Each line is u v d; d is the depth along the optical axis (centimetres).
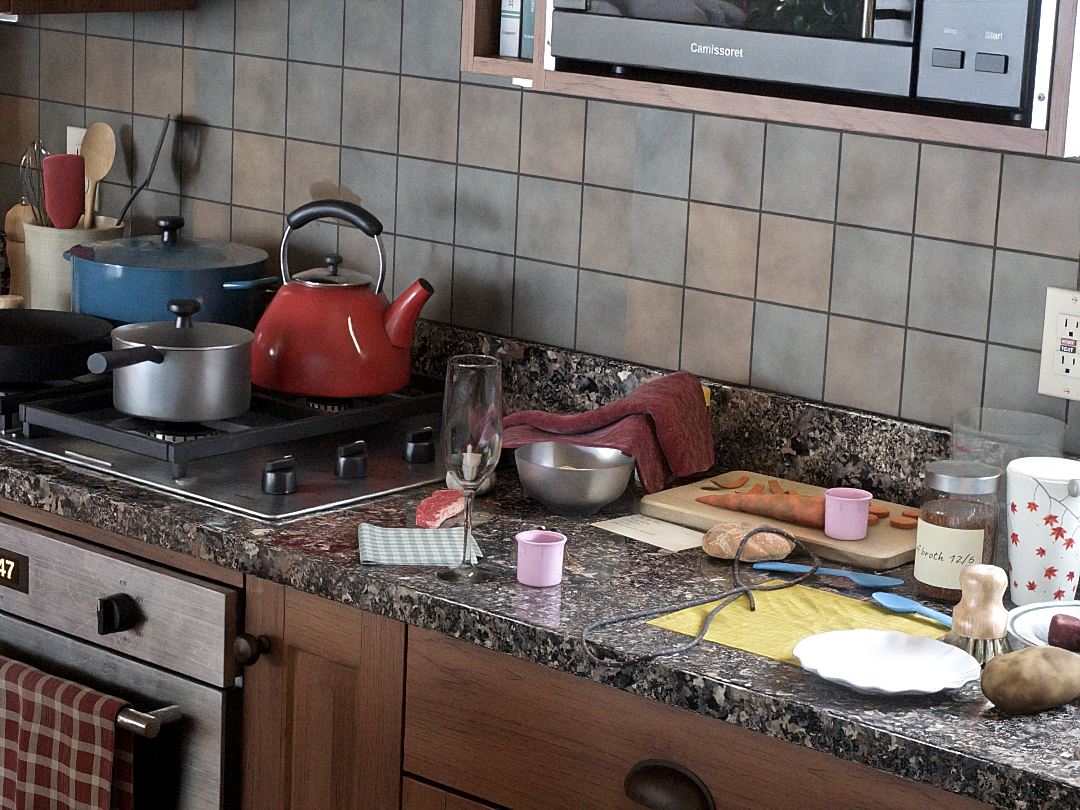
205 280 324.9
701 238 301.8
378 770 260.1
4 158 383.6
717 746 231.3
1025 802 208.4
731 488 286.7
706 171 300.1
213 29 350.8
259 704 270.4
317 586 258.9
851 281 289.0
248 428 293.0
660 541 270.7
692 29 248.1
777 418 296.8
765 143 294.1
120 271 323.9
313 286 311.8
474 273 325.7
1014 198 274.2
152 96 360.6
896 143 282.8
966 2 228.3
